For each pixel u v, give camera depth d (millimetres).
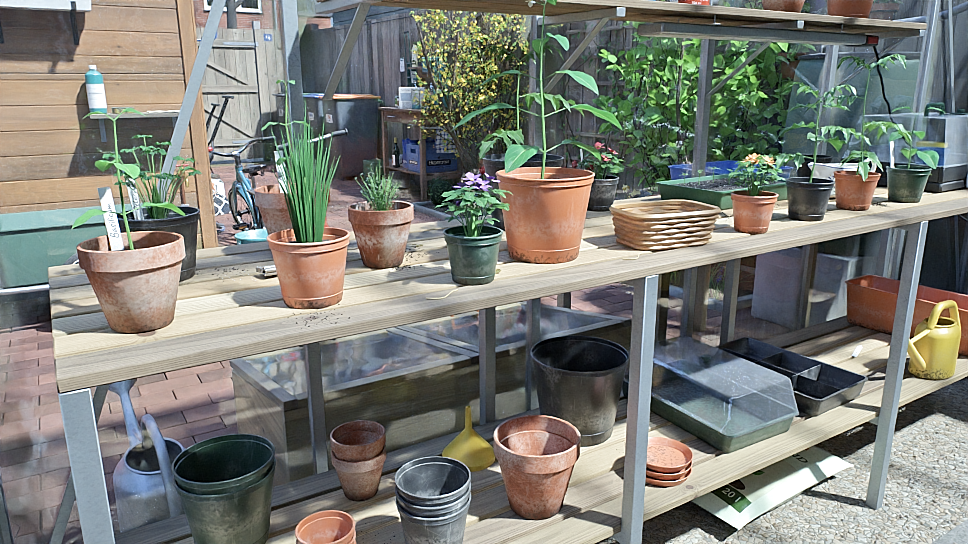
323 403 1559
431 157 6621
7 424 2331
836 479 1996
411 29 7344
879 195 1927
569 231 1188
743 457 1578
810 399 1750
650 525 1789
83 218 830
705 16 1621
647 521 1806
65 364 774
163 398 2517
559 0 1338
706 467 1537
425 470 1281
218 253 1277
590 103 5171
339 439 1434
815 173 1883
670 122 3763
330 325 898
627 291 3802
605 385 1568
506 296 1034
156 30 3727
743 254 1314
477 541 1290
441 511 1168
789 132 3081
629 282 1227
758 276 3324
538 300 1830
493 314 1678
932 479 1996
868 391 1923
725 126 3710
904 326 1721
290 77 1367
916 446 2173
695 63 3563
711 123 3600
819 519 1813
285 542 1287
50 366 2803
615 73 4906
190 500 1182
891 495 1918
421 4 1369
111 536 801
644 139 3838
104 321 913
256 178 8316
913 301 1713
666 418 1744
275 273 1112
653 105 3699
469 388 1901
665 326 2295
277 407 1670
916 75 2778
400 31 7635
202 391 2574
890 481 1986
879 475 1830
